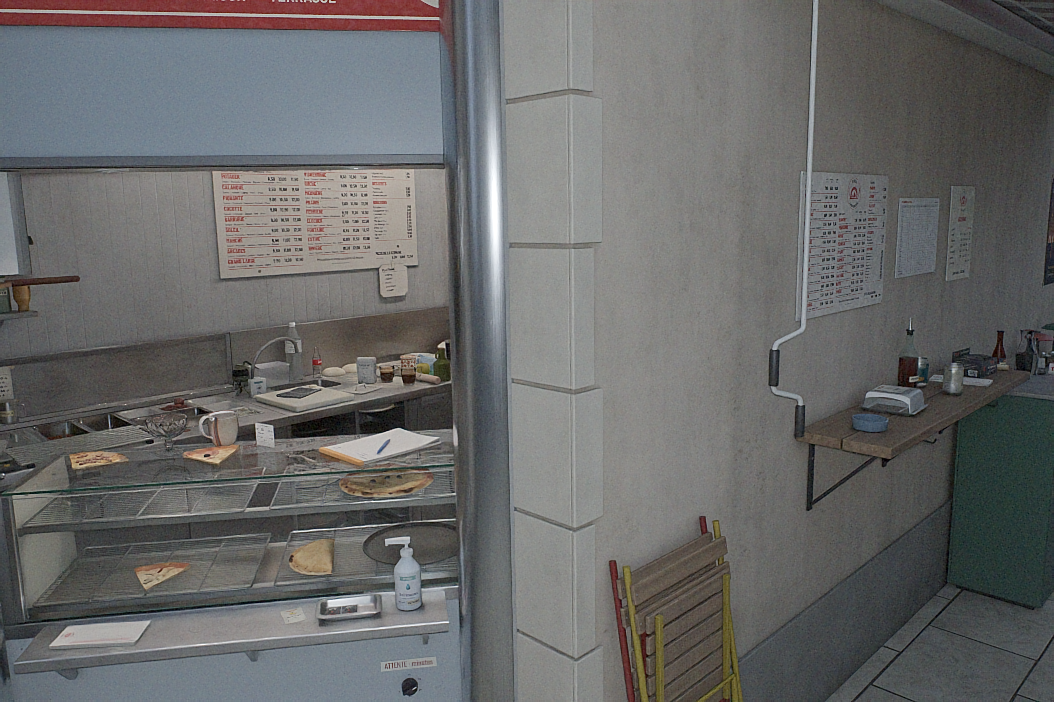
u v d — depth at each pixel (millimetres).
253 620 2138
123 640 2027
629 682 1925
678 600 1966
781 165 2319
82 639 2036
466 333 1927
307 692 2275
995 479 3553
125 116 1964
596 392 1811
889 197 2892
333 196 4551
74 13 1899
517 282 1840
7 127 1927
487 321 1900
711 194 2079
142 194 3839
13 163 1934
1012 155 3889
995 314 3959
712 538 2182
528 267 1808
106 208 3734
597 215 1751
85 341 3729
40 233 3555
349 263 4670
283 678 2257
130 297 3848
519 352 1864
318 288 4557
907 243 3045
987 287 3822
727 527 2313
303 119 2030
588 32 1672
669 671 1962
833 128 2527
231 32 1972
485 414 1939
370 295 4808
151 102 1969
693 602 2015
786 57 2277
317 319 4573
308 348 4499
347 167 2164
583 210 1717
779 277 2379
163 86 1967
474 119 1830
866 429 2498
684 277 2031
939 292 3362
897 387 2791
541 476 1864
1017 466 3484
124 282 3822
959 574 3713
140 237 3853
